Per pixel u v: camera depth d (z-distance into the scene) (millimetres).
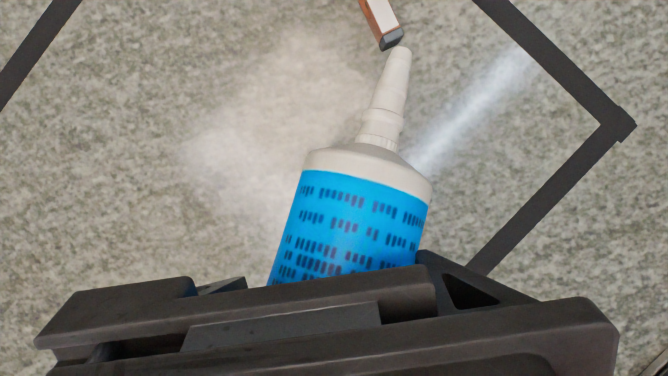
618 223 427
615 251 430
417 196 137
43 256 447
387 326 75
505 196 427
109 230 441
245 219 436
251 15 412
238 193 433
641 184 422
